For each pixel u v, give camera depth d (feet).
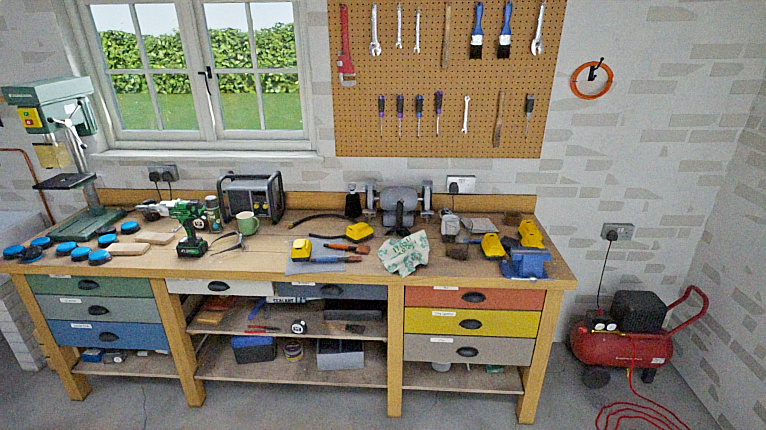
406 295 5.799
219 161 7.248
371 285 5.764
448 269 5.620
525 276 5.182
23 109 5.715
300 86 6.911
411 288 5.739
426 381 6.722
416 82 6.350
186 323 7.103
